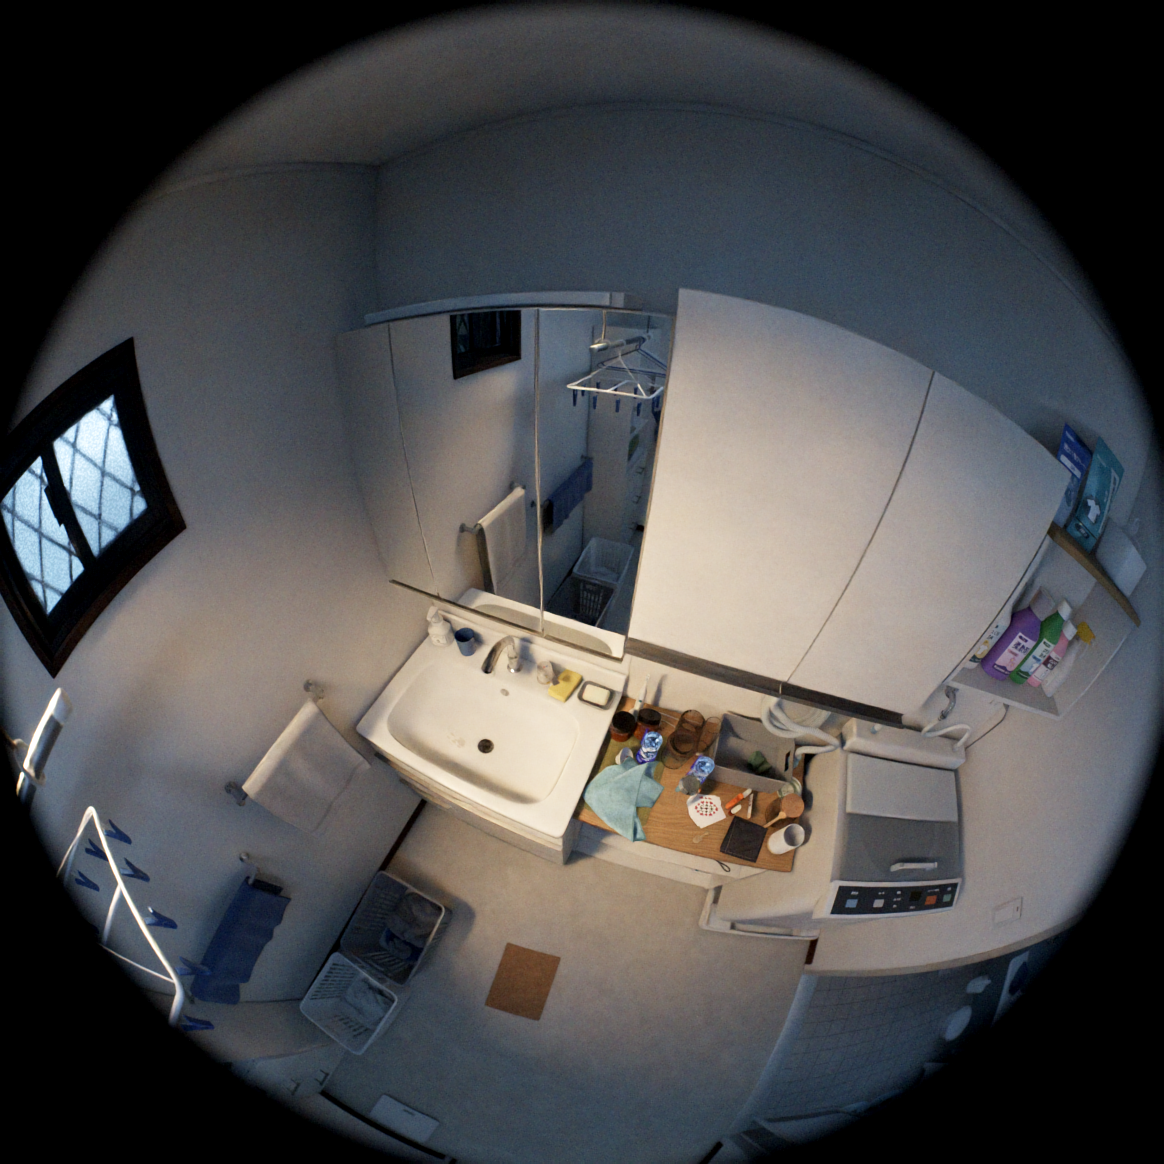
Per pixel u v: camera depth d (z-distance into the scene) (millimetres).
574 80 176
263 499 612
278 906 601
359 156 306
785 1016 748
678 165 334
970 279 226
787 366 353
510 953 1110
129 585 325
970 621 413
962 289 252
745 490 476
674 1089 508
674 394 432
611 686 1244
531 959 1097
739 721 1101
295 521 717
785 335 330
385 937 1046
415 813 1544
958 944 314
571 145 343
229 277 296
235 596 594
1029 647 410
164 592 412
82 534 207
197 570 486
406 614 1241
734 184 330
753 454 441
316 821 820
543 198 441
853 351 303
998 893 305
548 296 478
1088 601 327
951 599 415
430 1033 712
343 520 867
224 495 512
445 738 1235
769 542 509
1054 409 241
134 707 335
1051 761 356
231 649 599
